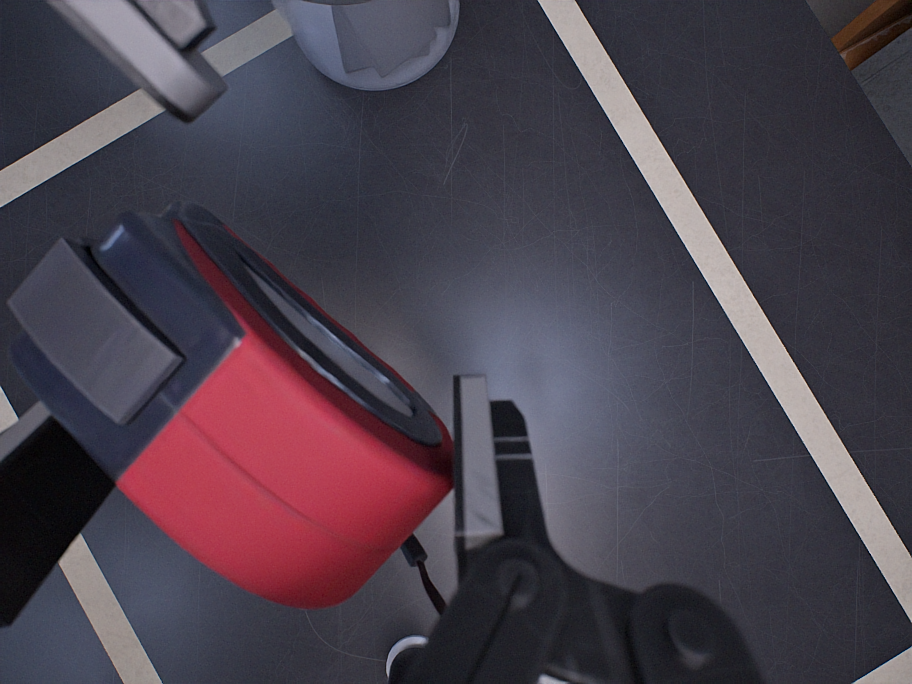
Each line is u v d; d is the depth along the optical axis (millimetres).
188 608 414
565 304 422
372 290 424
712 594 412
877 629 411
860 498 414
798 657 410
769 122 427
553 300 422
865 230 423
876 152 426
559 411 419
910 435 416
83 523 87
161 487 74
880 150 426
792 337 420
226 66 431
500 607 51
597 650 52
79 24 52
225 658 413
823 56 429
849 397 418
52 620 415
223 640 413
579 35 431
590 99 429
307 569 78
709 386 419
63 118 431
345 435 74
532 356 421
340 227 426
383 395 103
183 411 73
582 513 415
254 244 426
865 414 417
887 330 420
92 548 417
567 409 419
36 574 77
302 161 428
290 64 431
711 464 416
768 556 413
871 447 416
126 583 415
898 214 423
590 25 431
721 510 415
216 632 413
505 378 420
